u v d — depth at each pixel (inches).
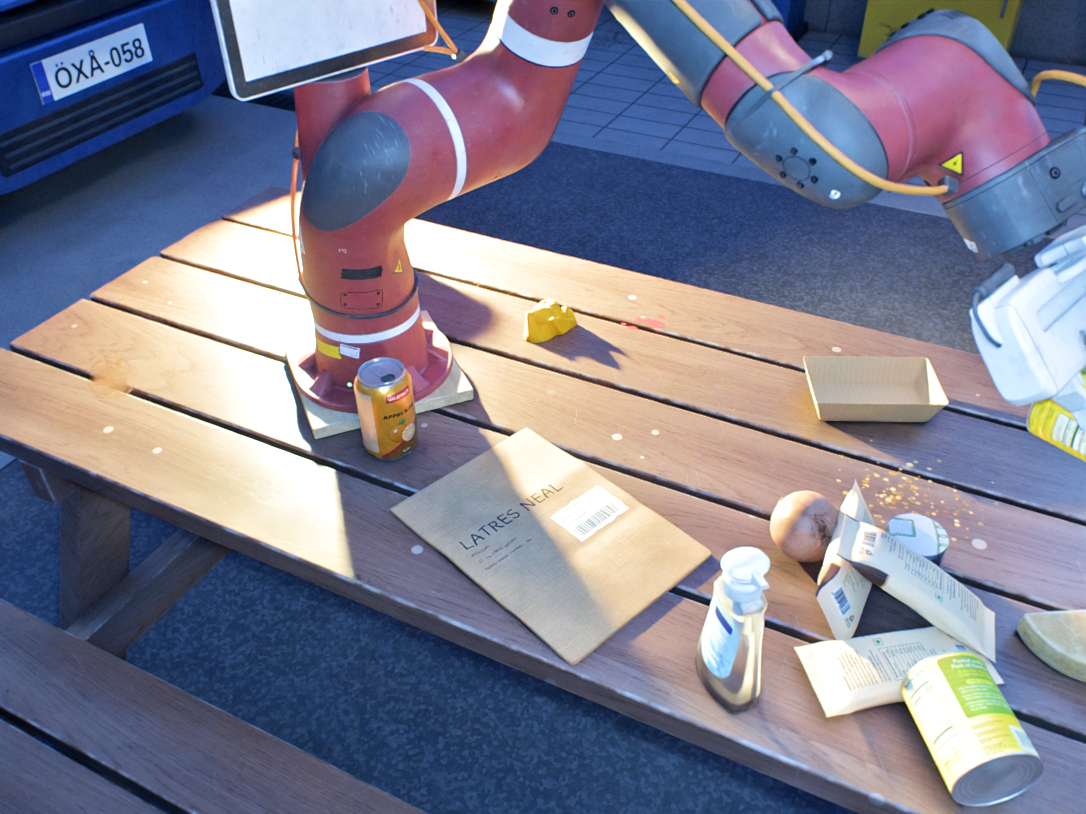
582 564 40.05
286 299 57.15
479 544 40.92
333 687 69.39
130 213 128.43
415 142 39.21
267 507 43.28
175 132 149.95
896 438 46.52
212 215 127.69
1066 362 26.60
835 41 180.57
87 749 46.66
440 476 44.77
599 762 64.48
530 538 41.21
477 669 70.47
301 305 56.61
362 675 70.18
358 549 41.19
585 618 37.86
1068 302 27.49
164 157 142.56
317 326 47.24
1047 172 26.76
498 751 65.21
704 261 116.75
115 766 45.93
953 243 119.52
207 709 48.35
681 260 117.00
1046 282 27.04
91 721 47.88
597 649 36.94
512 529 41.60
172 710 48.32
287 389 50.18
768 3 25.43
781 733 34.00
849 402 48.40
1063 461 45.08
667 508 42.93
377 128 38.93
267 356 53.08
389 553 40.99
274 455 46.07
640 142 144.87
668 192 131.60
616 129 148.87
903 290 110.99
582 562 40.15
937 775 32.67
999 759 30.14
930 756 33.23
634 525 41.80
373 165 39.01
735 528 41.91
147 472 45.22
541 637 37.18
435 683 69.56
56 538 81.42
